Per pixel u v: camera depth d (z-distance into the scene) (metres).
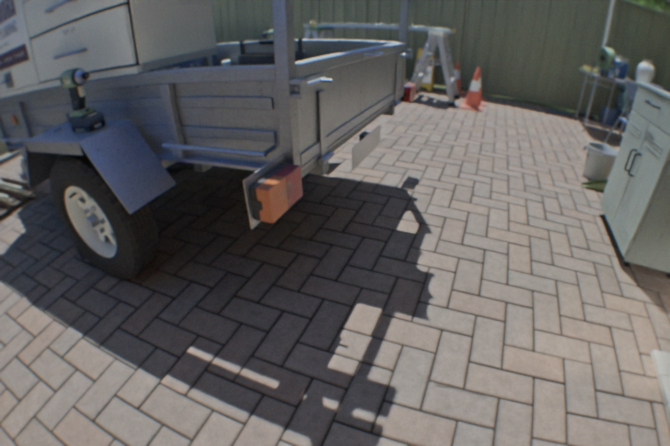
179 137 1.065
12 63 1.105
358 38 5.043
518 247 1.692
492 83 4.823
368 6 4.690
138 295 1.343
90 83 1.036
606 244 1.756
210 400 0.996
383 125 3.239
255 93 0.913
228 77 0.877
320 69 0.972
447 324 1.281
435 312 1.329
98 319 1.219
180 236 1.695
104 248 1.355
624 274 1.540
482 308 1.350
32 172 1.174
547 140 3.227
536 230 1.828
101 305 1.281
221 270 1.490
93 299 1.306
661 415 0.932
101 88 1.035
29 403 0.884
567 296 1.409
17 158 2.981
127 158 1.043
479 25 4.363
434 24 4.577
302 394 1.039
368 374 1.105
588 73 3.429
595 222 1.941
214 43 1.231
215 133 1.027
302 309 1.324
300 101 0.929
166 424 0.917
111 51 0.928
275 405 1.001
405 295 1.400
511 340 1.221
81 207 1.280
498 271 1.535
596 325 1.275
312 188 2.127
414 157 2.583
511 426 0.953
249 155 0.960
